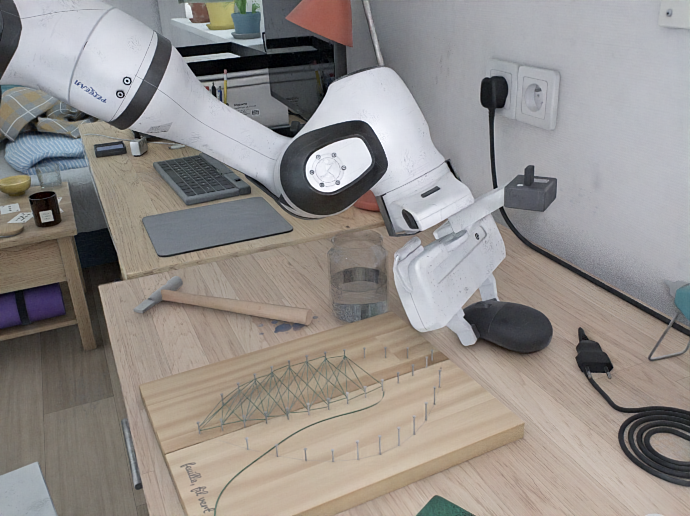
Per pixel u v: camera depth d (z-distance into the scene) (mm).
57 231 2005
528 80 955
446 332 786
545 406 653
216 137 779
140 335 812
